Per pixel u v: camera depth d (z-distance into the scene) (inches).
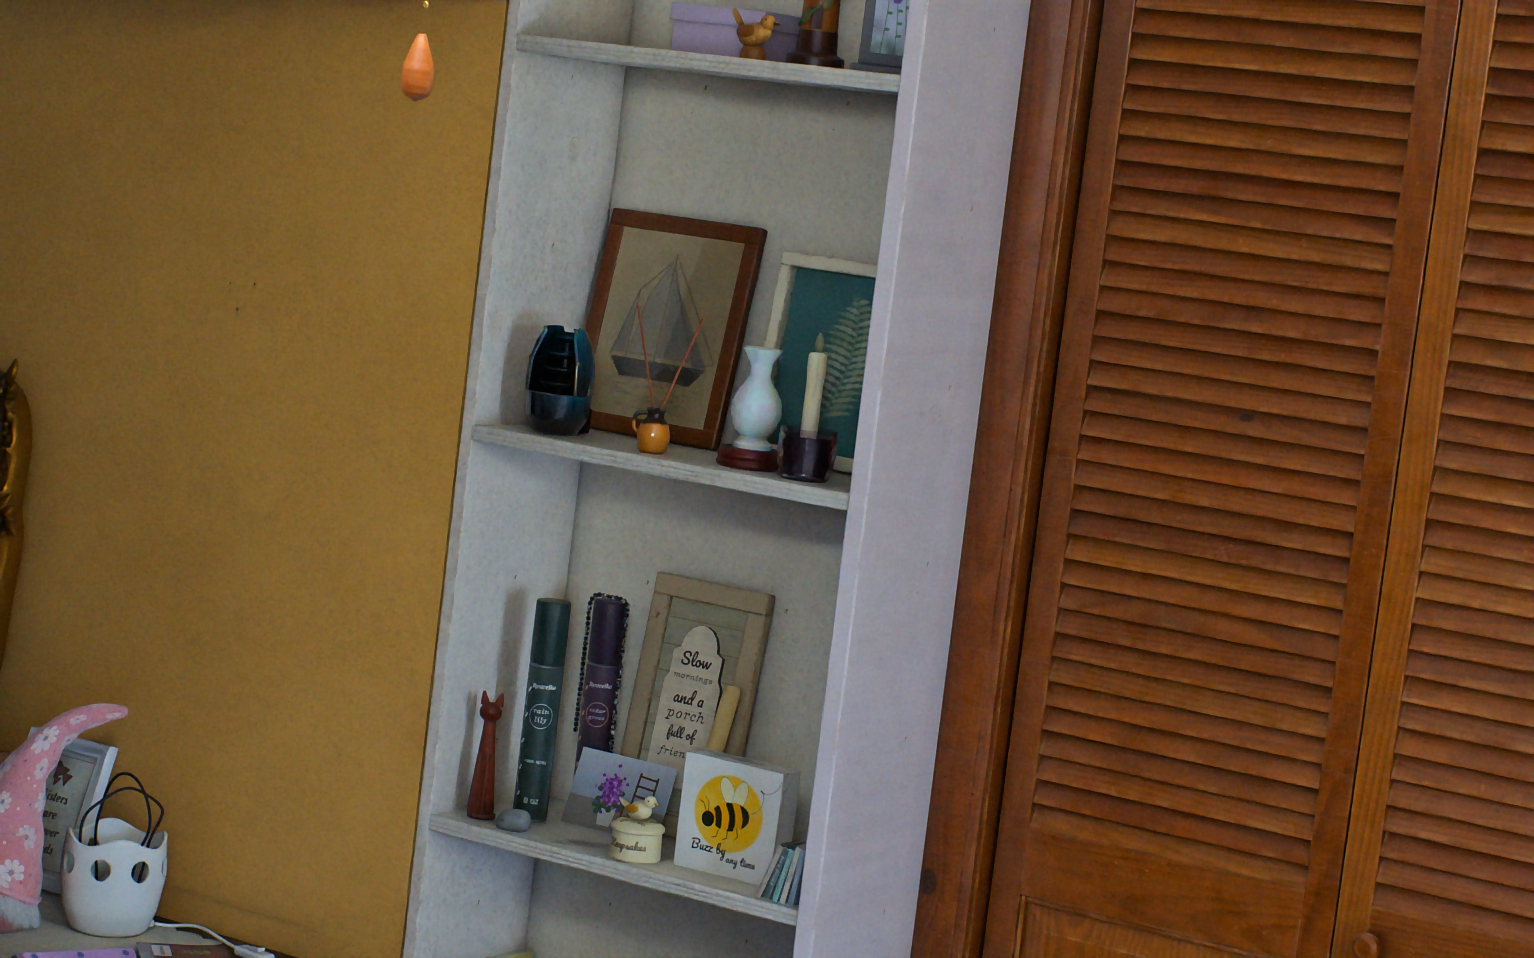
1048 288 163.37
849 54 168.87
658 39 174.87
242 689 177.36
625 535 176.51
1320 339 157.41
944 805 166.31
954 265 160.74
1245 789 159.99
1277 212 158.84
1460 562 154.33
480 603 171.95
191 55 178.43
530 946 180.20
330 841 174.42
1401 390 155.26
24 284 185.03
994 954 166.93
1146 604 162.78
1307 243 158.04
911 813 165.47
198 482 178.70
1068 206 163.41
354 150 172.79
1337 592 157.53
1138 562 162.70
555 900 179.29
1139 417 162.38
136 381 180.87
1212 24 160.36
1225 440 160.42
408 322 171.16
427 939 172.47
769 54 167.58
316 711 174.76
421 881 171.36
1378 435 155.89
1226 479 160.09
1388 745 155.90
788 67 159.00
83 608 183.17
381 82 171.79
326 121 173.72
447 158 169.67
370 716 172.90
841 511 169.59
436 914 172.81
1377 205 156.02
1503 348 153.17
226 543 177.76
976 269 162.66
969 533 165.31
